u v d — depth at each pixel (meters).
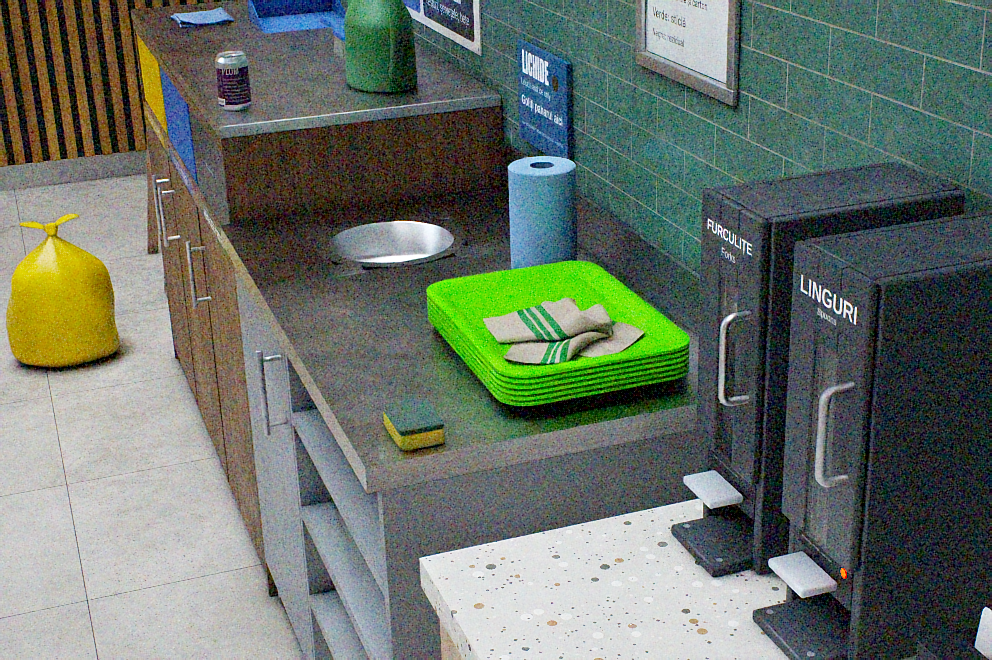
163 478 3.861
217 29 3.867
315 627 2.758
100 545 3.548
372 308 2.493
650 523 1.790
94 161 6.518
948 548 1.479
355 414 2.106
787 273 1.537
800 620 1.562
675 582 1.665
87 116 6.425
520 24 2.899
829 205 1.551
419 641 2.082
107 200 6.235
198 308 3.762
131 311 5.006
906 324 1.359
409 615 2.061
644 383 2.131
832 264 1.388
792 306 1.473
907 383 1.384
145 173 6.608
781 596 1.631
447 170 3.087
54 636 3.192
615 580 1.673
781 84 1.978
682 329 2.361
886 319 1.349
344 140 2.987
